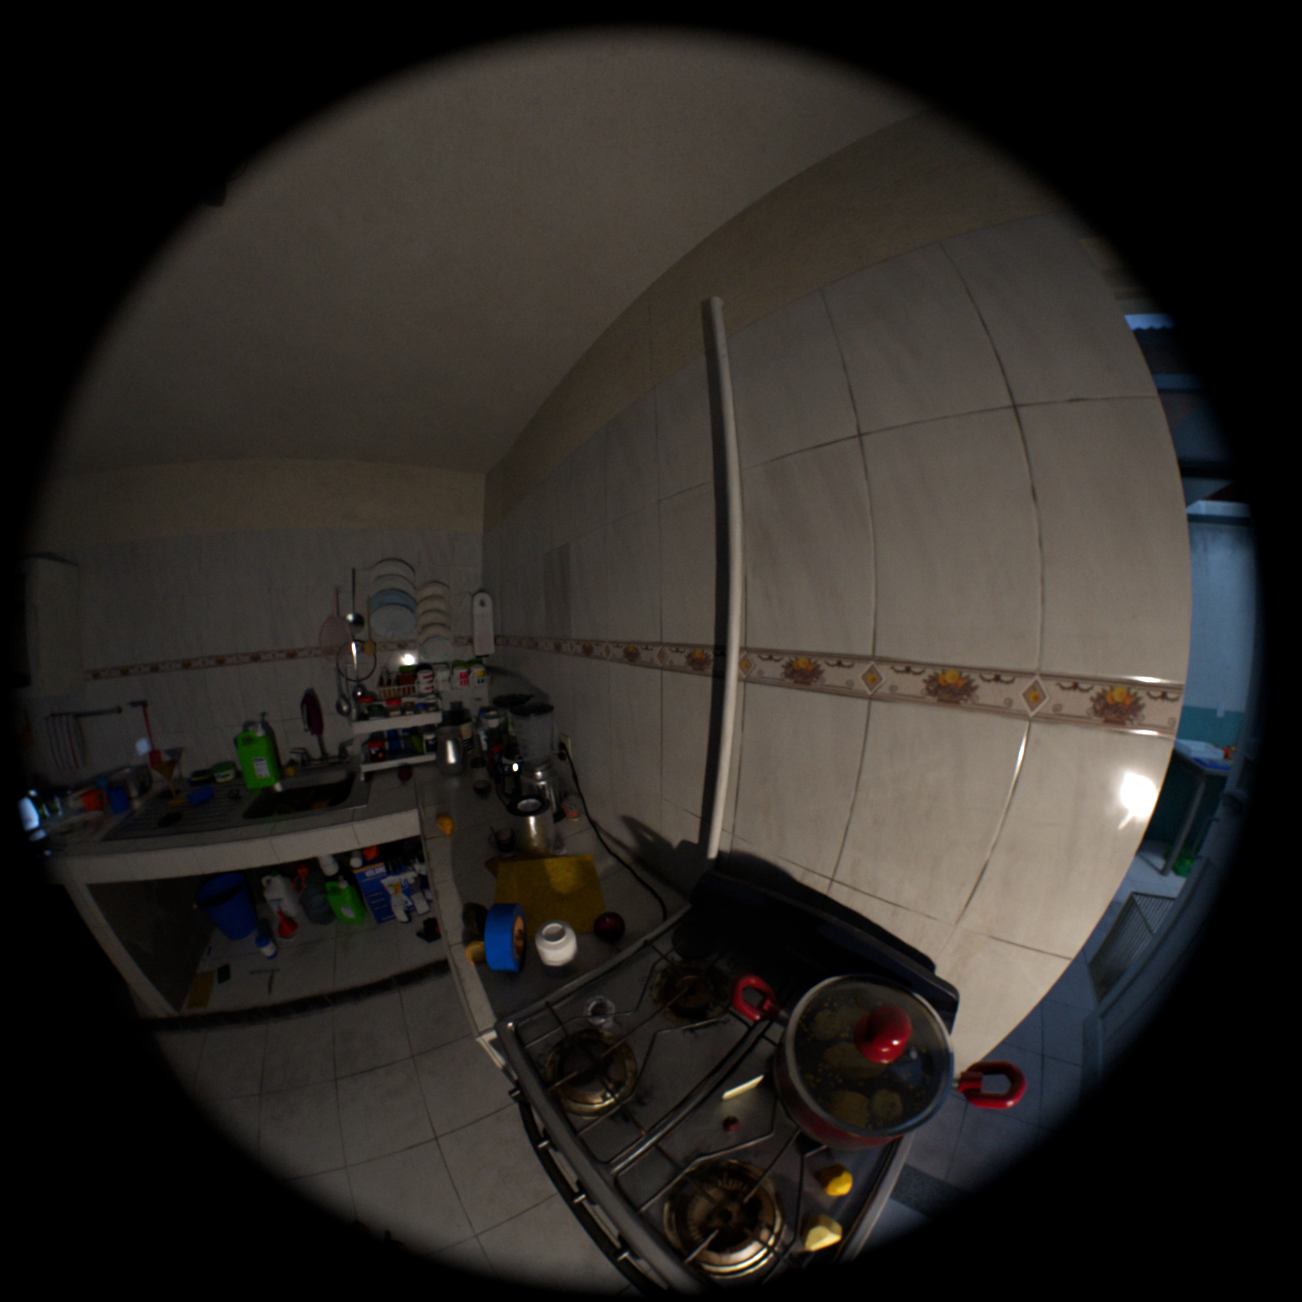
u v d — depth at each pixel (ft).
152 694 1.777
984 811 0.752
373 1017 2.025
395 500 4.335
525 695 3.753
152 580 1.688
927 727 0.955
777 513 1.394
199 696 2.389
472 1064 1.862
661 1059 0.823
